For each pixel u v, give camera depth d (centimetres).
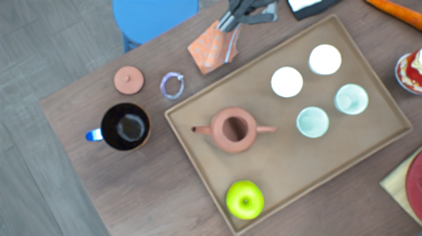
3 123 140.0
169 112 64.7
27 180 137.2
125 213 63.9
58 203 136.2
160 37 68.1
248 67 66.6
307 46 67.5
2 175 137.5
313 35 67.8
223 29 54.3
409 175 62.9
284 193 64.0
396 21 68.5
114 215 63.8
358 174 64.9
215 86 65.9
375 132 65.4
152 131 65.7
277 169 64.5
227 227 63.6
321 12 68.8
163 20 99.0
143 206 64.0
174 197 64.2
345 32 66.0
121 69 66.2
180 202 64.1
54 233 134.8
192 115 65.7
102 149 65.3
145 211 63.9
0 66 142.8
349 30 68.3
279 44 67.9
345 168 62.8
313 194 64.4
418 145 65.6
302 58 67.2
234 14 52.1
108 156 65.1
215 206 64.0
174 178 64.6
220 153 64.9
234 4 51.8
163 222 63.7
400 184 63.7
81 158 65.1
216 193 63.9
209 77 67.1
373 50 67.8
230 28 53.8
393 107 65.1
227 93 66.3
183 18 99.0
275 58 67.2
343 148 65.1
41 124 140.0
